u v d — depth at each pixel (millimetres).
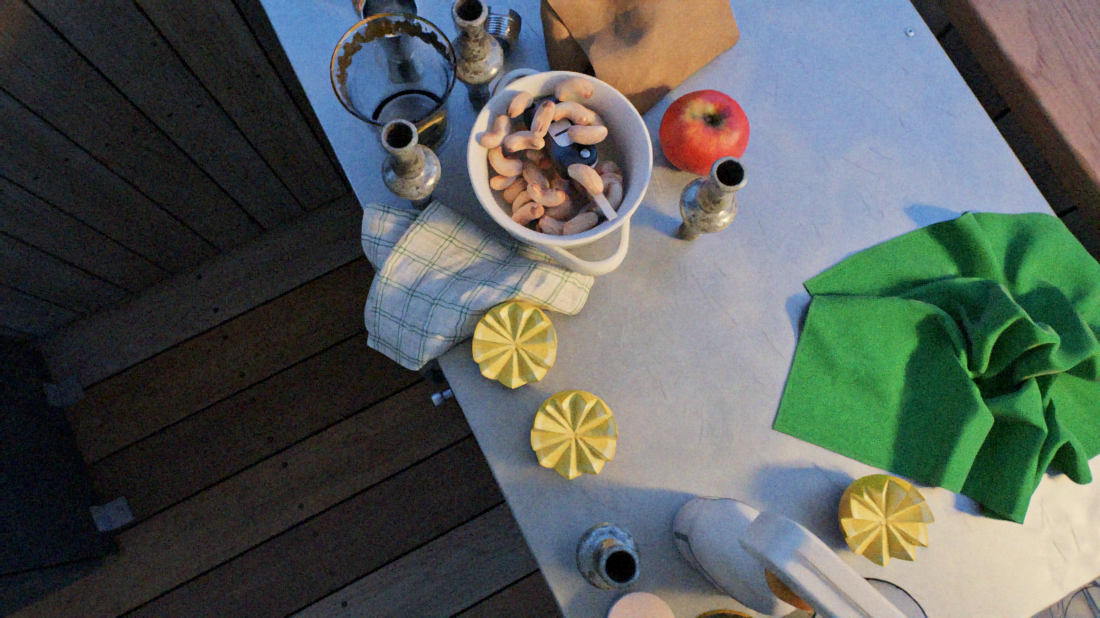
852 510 552
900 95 672
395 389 1584
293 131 1338
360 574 1507
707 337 623
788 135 662
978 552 593
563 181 620
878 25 686
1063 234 639
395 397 1580
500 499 1543
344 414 1571
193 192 1359
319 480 1542
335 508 1532
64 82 978
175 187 1317
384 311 628
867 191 653
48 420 1484
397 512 1533
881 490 545
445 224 627
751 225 644
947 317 598
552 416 569
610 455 565
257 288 1621
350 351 1598
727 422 609
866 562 589
